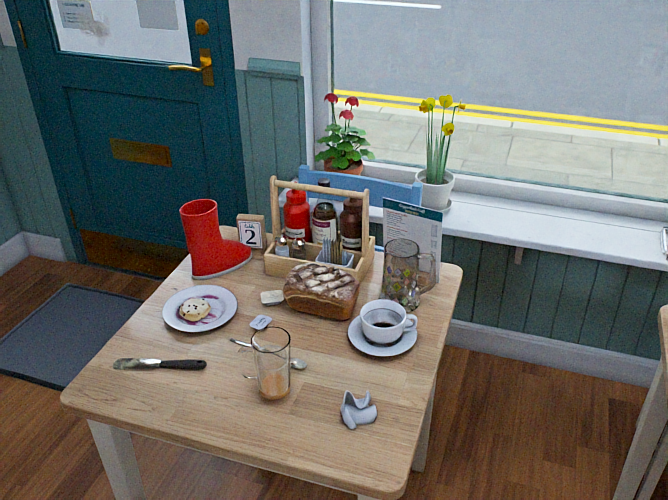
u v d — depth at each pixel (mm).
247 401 1241
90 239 2846
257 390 1265
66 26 2314
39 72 2443
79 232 2848
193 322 1432
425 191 2021
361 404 1197
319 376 1296
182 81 2254
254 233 1658
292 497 1910
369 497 1147
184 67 2147
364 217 1489
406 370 1308
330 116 2229
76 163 2631
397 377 1292
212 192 2475
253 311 1473
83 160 2621
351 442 1156
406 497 1906
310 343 1379
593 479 1952
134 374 1305
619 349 2239
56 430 2131
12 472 1992
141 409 1226
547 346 2315
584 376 2318
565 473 1971
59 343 2485
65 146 2601
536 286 2215
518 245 1950
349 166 2129
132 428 1208
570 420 2147
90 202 2725
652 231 1975
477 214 2067
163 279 2835
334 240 1602
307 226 1608
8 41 2408
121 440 1349
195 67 2206
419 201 1790
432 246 1486
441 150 1957
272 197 1542
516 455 2030
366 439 1161
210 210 1484
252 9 2022
